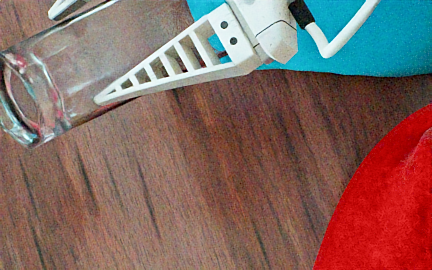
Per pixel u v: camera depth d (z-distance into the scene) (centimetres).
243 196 83.9
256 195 84.0
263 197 84.0
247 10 63.1
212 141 84.9
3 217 83.1
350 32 62.2
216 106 85.6
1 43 86.5
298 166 84.6
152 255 82.7
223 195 83.9
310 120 85.5
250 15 63.0
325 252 82.8
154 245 82.9
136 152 84.6
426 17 82.7
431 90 86.4
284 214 83.7
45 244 82.7
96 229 83.1
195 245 82.9
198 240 83.0
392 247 82.4
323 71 85.2
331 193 84.2
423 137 83.0
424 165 81.9
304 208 83.8
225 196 83.9
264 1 62.8
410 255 82.2
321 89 86.2
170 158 84.5
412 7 83.0
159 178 84.1
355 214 83.6
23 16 87.1
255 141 85.0
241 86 86.1
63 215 83.3
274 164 84.6
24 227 83.0
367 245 82.9
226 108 85.6
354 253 82.8
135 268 82.4
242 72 65.4
